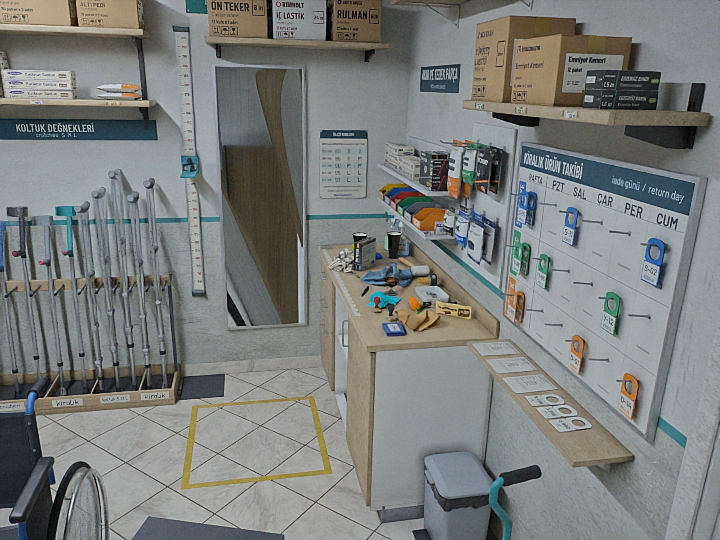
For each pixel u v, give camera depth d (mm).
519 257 2041
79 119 3177
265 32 3005
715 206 1253
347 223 3667
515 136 2133
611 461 1537
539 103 1518
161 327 3394
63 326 3514
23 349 3510
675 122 1228
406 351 2301
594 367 1685
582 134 1730
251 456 2976
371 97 3458
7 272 3356
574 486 1849
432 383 2370
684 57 1323
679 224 1334
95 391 3420
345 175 3562
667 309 1383
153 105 3129
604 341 1633
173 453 2985
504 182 2225
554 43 1434
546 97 1481
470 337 2349
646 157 1461
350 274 3099
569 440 1606
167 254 3505
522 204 2009
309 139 3462
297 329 3821
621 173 1531
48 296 3443
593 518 1752
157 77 3198
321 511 2603
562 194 1817
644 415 1479
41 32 2839
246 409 3404
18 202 3254
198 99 3274
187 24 3148
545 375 1969
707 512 1334
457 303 2717
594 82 1322
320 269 3725
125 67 3152
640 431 1494
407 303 2703
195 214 3449
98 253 3424
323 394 3589
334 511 2607
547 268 1888
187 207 3428
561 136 1843
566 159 1787
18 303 3421
